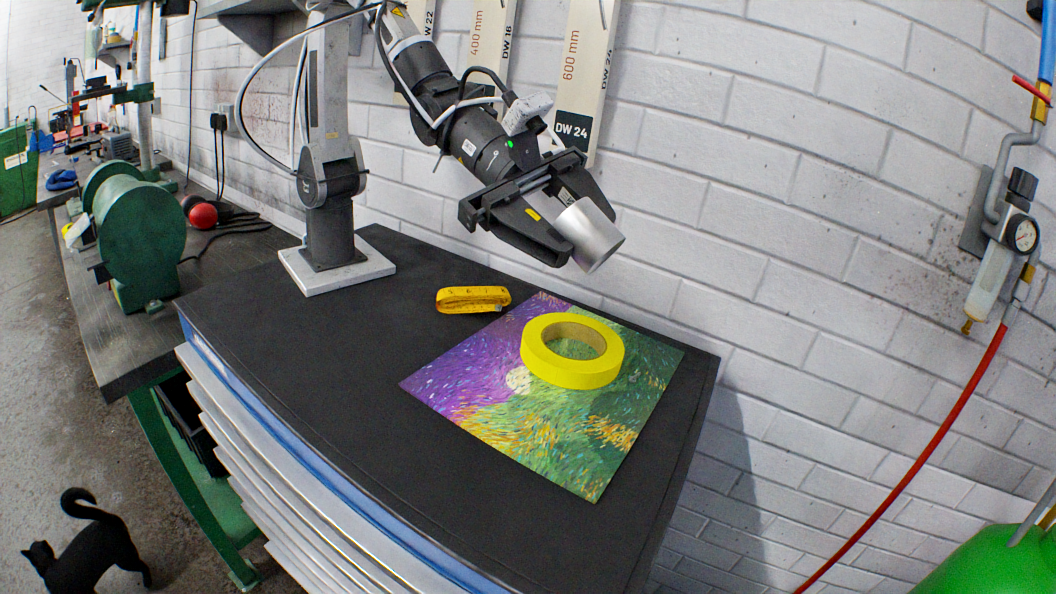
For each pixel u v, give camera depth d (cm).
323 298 56.4
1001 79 30.7
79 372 128.5
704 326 64.4
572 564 29.5
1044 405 36.7
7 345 115.0
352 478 33.2
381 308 56.8
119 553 64.1
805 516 65.6
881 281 48.9
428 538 30.0
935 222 42.5
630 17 53.6
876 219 47.0
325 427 37.1
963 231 40.2
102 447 104.6
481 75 64.4
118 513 87.1
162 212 56.9
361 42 76.9
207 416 48.5
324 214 57.6
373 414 40.0
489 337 54.6
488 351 52.0
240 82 103.6
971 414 45.2
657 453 41.3
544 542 31.0
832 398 57.4
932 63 35.9
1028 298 36.3
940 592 24.3
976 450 45.5
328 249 60.1
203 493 92.8
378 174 86.2
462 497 33.7
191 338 49.1
